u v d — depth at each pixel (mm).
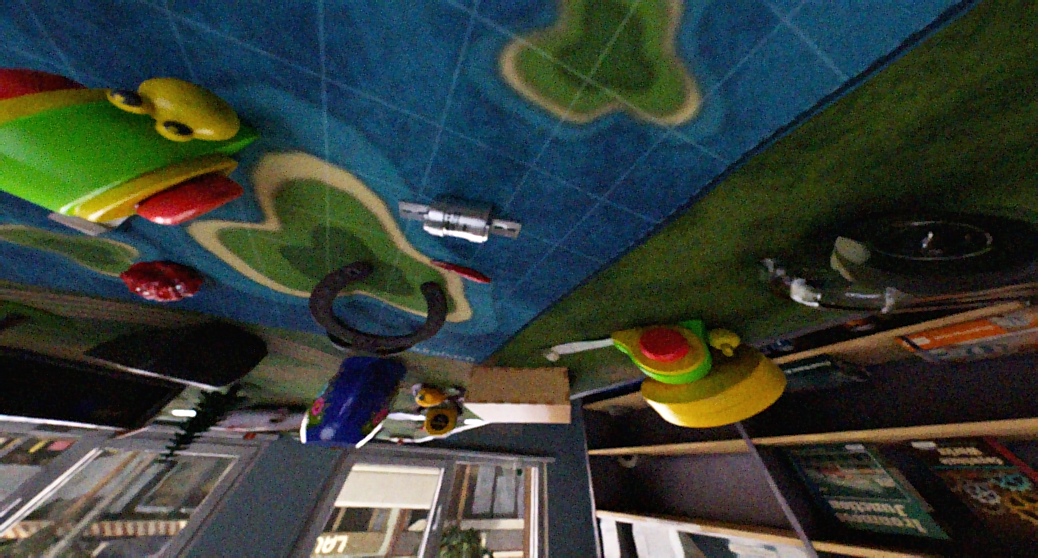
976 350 899
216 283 234
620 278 210
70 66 109
